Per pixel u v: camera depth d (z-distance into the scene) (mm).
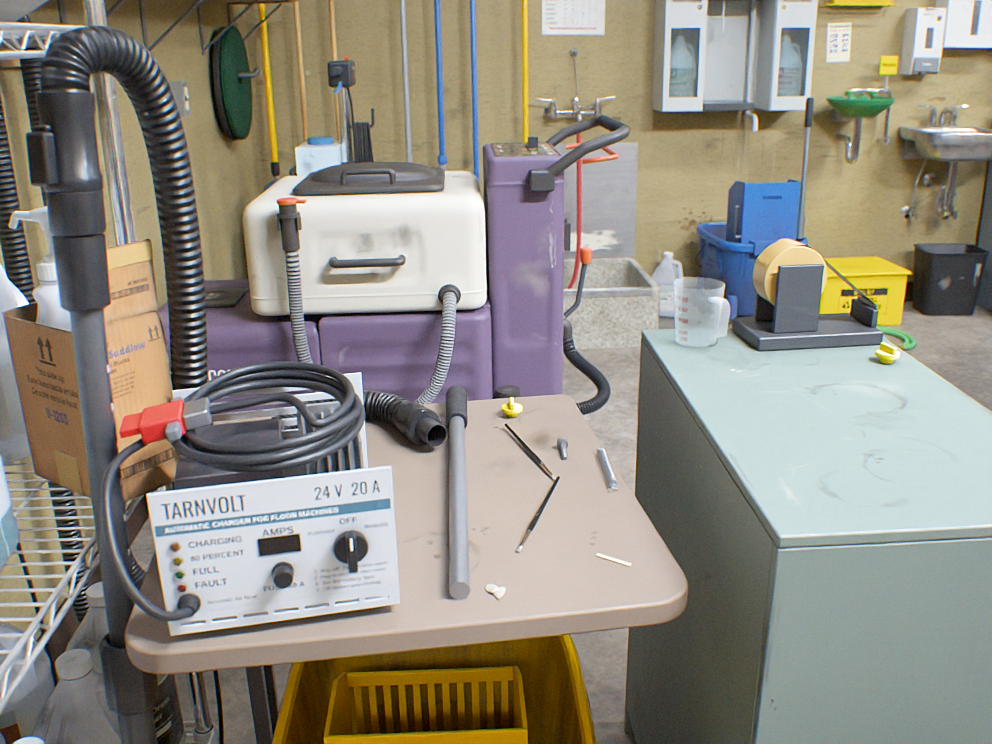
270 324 2235
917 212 4310
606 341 3922
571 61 4109
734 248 3864
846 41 4125
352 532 878
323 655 903
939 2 4052
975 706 931
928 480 949
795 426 1090
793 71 3985
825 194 4364
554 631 935
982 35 4029
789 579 866
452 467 1205
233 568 873
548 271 2292
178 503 839
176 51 2968
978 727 941
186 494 838
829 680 910
